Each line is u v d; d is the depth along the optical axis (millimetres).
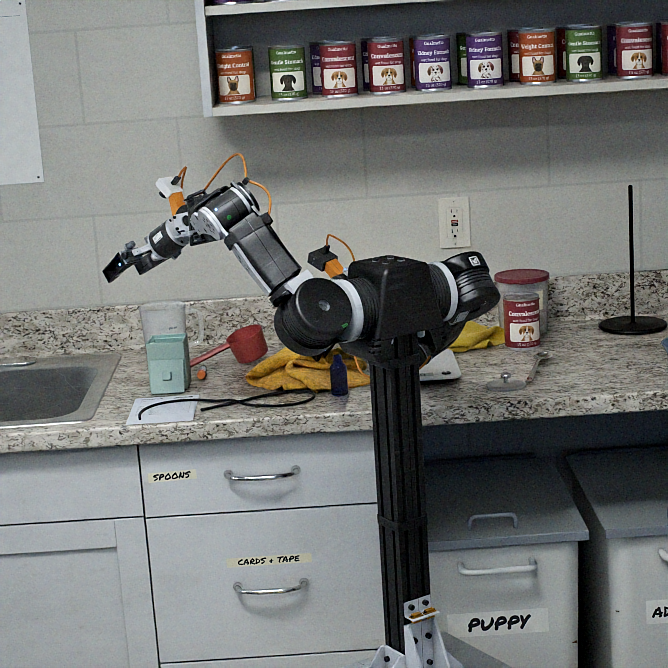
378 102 3046
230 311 3376
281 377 3000
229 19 3238
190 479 2856
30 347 3386
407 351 2503
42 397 3280
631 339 3190
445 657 2606
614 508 3024
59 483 2853
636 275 3376
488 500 3117
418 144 3319
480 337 3186
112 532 2878
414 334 2505
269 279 2393
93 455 2841
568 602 2971
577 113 3310
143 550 2887
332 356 3037
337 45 3075
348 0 3009
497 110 3305
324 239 3364
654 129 3321
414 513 2568
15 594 2912
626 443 3488
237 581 2906
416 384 2525
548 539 2916
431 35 3146
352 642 2940
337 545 2893
